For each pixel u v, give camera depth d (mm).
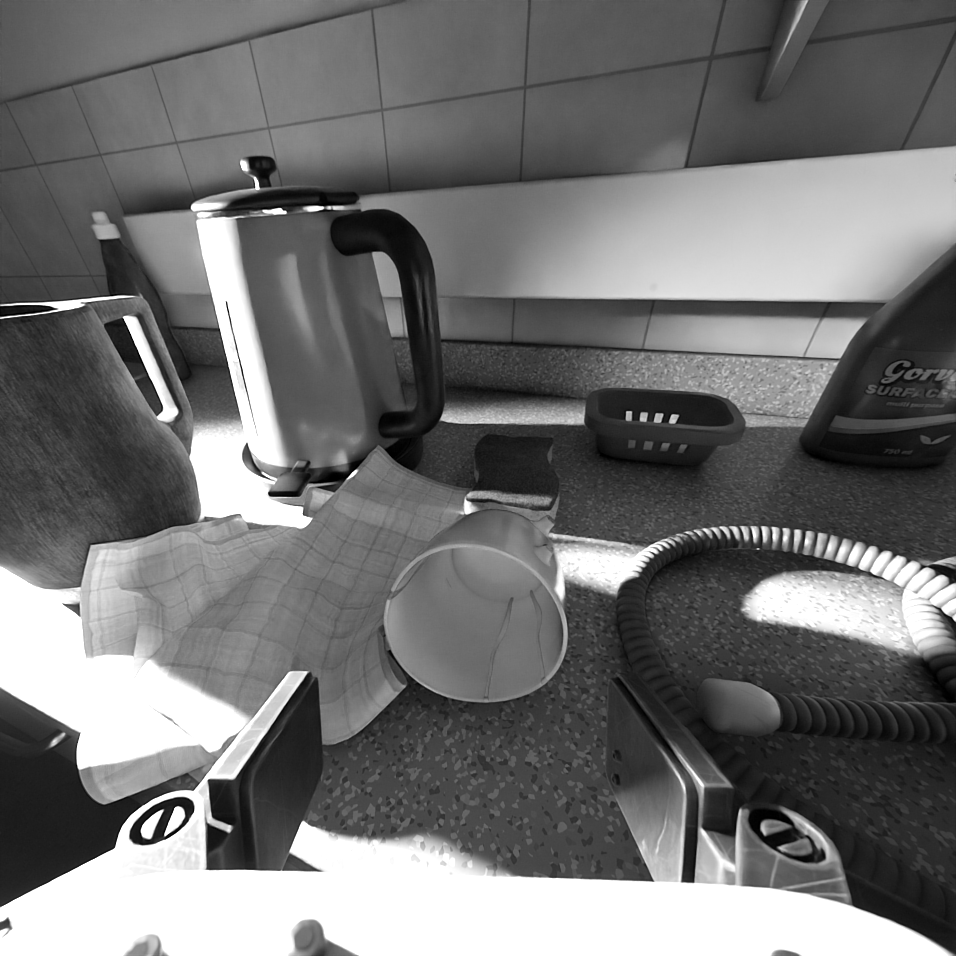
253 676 199
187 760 191
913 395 320
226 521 325
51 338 210
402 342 562
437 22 377
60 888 63
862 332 328
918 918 57
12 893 863
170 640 210
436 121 418
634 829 93
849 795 171
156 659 206
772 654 224
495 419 482
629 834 165
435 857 163
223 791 74
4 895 861
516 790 179
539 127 392
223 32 448
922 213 307
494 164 421
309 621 234
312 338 299
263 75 452
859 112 319
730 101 339
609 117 371
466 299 507
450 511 321
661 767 80
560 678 220
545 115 386
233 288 285
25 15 516
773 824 66
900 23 290
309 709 106
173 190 569
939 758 180
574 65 360
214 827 73
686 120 354
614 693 104
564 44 356
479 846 164
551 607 220
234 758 79
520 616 243
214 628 212
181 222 543
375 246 268
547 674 181
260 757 81
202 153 525
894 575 231
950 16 282
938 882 149
